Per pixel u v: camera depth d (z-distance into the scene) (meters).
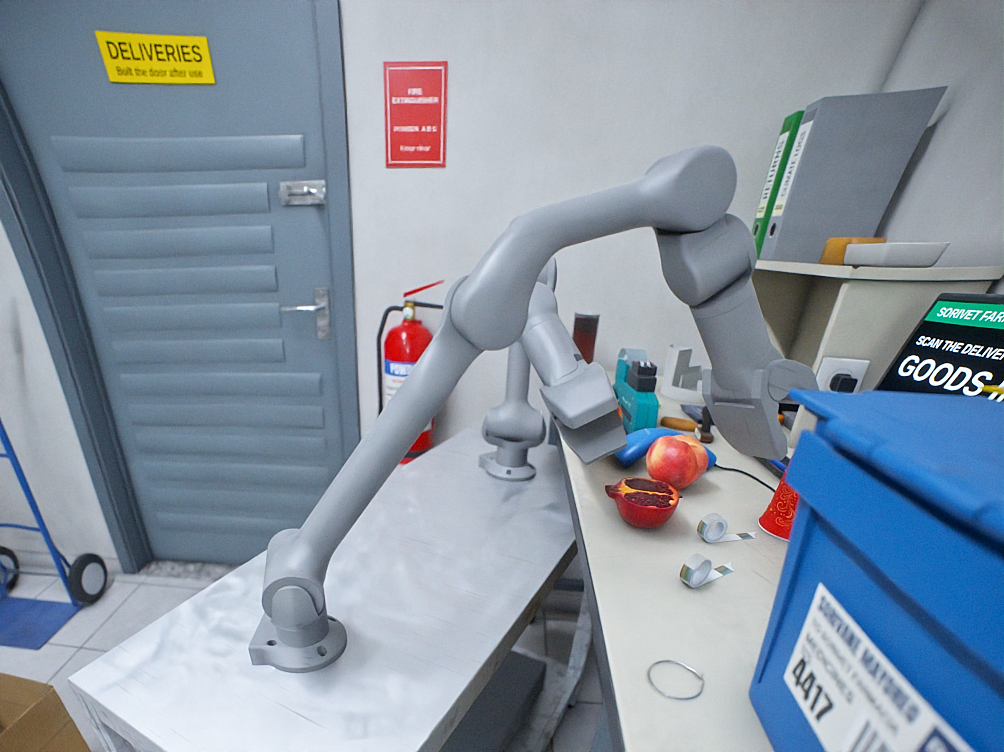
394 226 1.380
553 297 0.718
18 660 1.705
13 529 2.113
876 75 1.117
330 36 1.158
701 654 0.493
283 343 1.698
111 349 1.757
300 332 1.673
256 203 1.465
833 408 0.312
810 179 1.001
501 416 1.047
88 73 1.341
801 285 1.284
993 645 0.200
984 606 0.205
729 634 0.518
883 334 0.872
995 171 0.855
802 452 0.337
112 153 1.426
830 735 0.312
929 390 0.779
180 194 1.467
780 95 1.142
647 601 0.563
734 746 0.401
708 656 0.490
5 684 1.239
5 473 1.959
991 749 0.211
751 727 0.417
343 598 0.747
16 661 1.701
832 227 1.046
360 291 1.485
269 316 1.648
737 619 0.538
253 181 1.437
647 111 1.180
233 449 1.924
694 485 0.826
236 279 1.591
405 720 0.568
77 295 1.651
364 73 1.196
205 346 1.720
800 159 0.988
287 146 1.378
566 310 1.456
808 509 0.334
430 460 1.177
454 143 1.257
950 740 0.224
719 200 0.443
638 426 0.963
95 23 1.290
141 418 1.889
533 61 1.153
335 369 1.732
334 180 1.319
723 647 0.501
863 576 0.288
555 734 1.529
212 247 1.543
